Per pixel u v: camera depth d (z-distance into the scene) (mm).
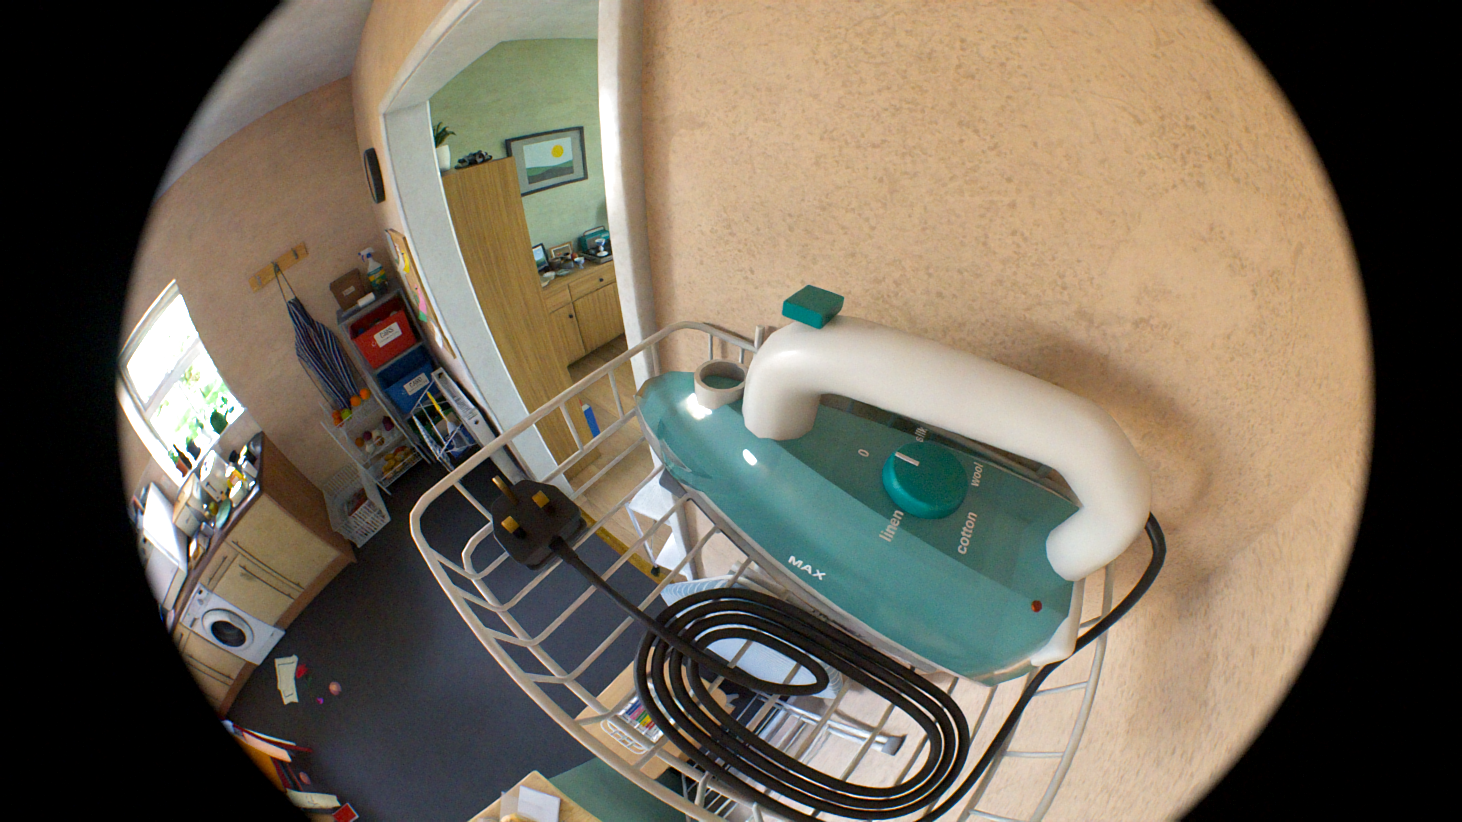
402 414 1720
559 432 1807
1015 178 109
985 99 94
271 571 716
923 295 168
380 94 414
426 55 236
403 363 1779
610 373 232
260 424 914
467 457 2072
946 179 127
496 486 1944
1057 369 144
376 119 517
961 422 106
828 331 125
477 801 564
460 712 930
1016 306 142
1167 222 72
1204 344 82
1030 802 93
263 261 694
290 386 1092
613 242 248
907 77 105
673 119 177
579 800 413
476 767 724
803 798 90
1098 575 181
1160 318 95
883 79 111
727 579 321
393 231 904
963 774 197
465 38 234
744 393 169
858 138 136
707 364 191
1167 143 52
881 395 119
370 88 446
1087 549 99
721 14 116
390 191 715
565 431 1843
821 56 115
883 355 115
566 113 1874
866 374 118
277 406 1023
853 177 151
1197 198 55
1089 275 111
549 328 1476
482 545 1646
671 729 117
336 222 1032
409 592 1324
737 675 138
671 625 158
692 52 140
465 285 975
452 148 1410
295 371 1106
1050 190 102
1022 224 119
